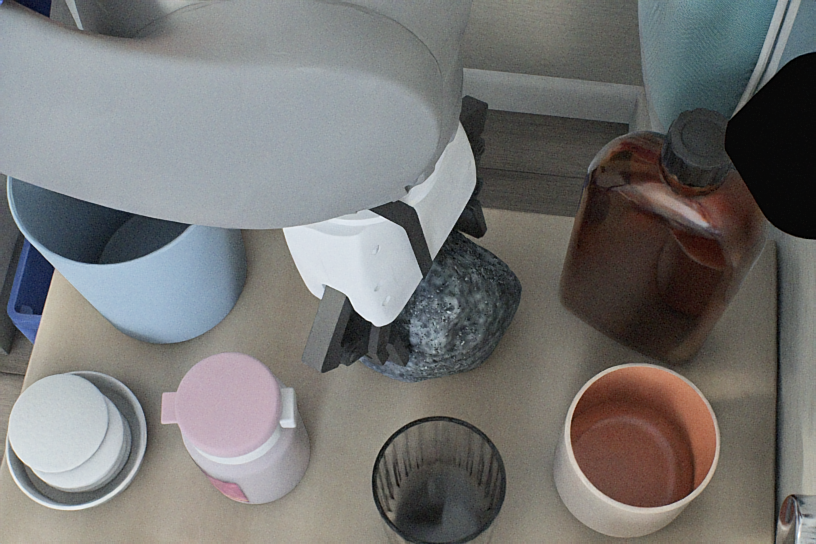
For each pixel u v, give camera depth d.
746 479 0.642
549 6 1.415
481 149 0.601
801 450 0.613
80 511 0.644
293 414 0.567
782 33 0.547
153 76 0.291
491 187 1.582
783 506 0.426
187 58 0.291
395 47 0.314
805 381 0.621
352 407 0.666
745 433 0.654
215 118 0.301
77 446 0.621
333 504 0.643
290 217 0.349
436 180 0.486
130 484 0.650
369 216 0.480
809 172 0.325
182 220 0.348
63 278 0.705
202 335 0.687
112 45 0.288
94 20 0.330
